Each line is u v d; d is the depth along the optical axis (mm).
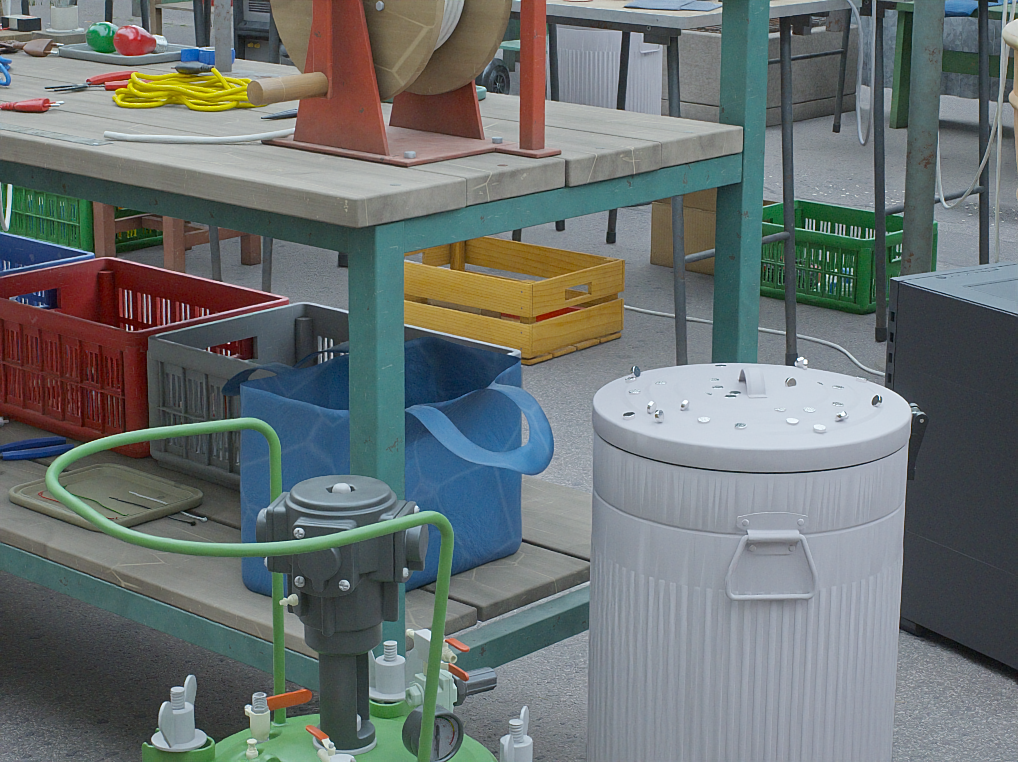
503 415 2616
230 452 2875
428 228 2279
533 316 4653
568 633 2564
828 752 2264
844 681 2253
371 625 1889
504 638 2482
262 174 2308
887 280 5175
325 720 1917
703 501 2190
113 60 3110
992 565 3090
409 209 2244
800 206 5528
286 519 1876
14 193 5773
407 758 1927
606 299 4877
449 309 4779
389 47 2377
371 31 2390
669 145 2538
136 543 1697
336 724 1914
